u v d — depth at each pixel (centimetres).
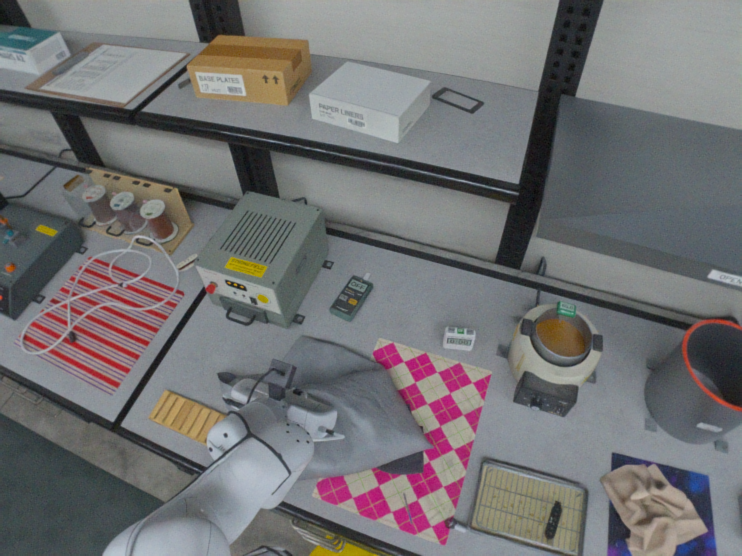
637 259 63.1
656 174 61.9
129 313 124.4
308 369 109.7
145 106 88.4
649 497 88.4
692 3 76.3
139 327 121.5
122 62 100.5
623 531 87.3
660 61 85.6
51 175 165.3
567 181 67.8
